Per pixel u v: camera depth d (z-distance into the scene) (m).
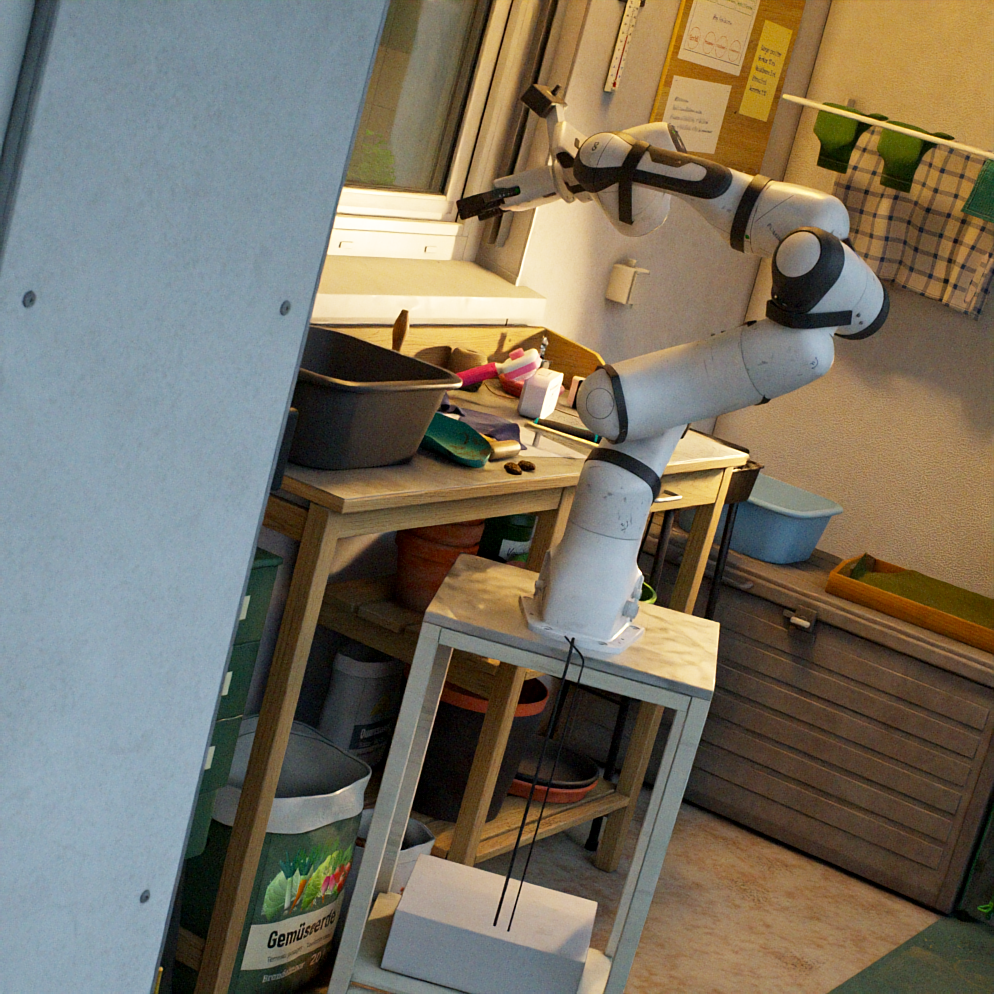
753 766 4.761
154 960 2.188
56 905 2.019
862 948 4.296
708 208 3.207
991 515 4.956
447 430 3.548
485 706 3.880
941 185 4.763
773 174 5.104
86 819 2.015
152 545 1.965
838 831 4.669
